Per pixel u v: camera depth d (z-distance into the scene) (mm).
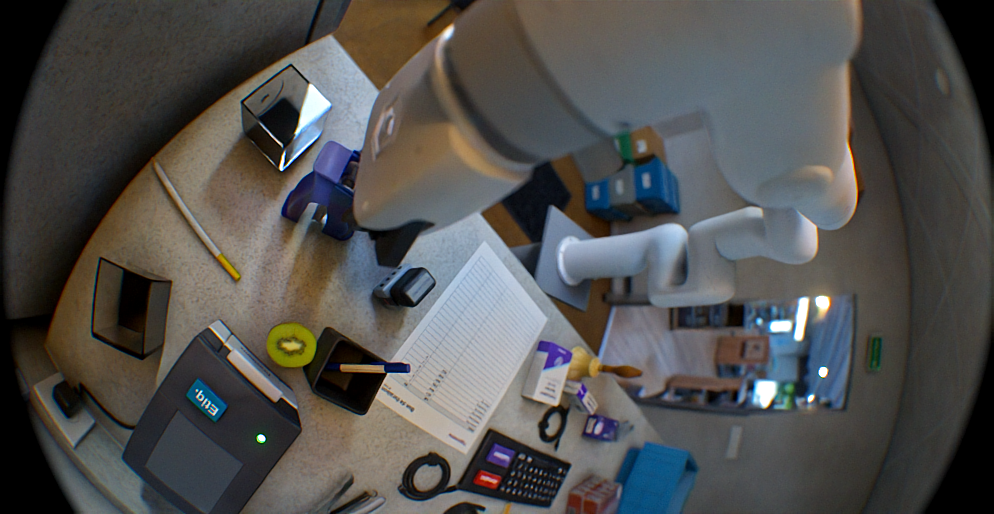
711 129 111
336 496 286
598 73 74
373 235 189
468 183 121
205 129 244
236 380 176
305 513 260
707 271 459
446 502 404
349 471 316
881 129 805
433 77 103
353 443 334
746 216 399
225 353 191
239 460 158
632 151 2134
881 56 463
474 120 110
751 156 90
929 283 415
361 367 299
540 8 69
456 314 467
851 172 126
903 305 675
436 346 438
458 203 137
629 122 97
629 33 61
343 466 317
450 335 456
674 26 54
